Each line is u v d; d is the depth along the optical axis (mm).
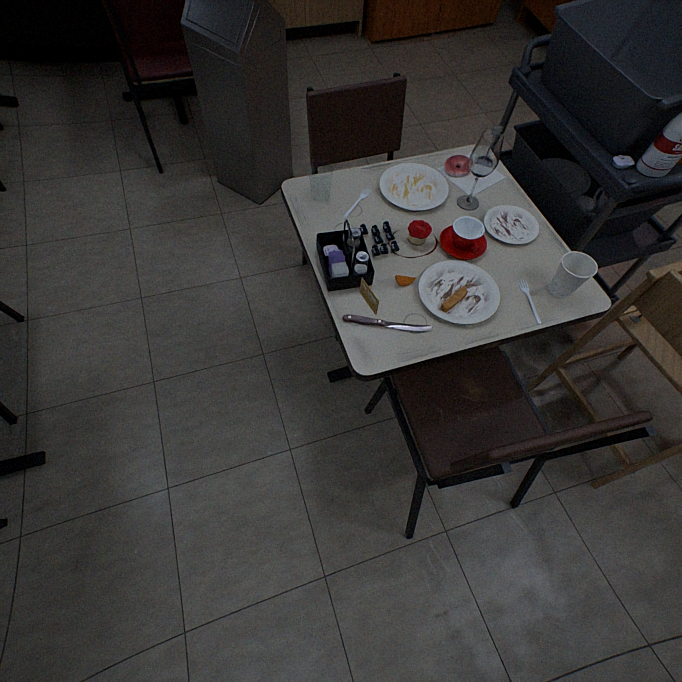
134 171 2547
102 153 2606
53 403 1818
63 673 1402
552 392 1957
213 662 1415
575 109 1516
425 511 1670
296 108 2942
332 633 1464
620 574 1605
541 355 2053
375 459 1760
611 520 1695
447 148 2809
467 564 1588
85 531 1585
